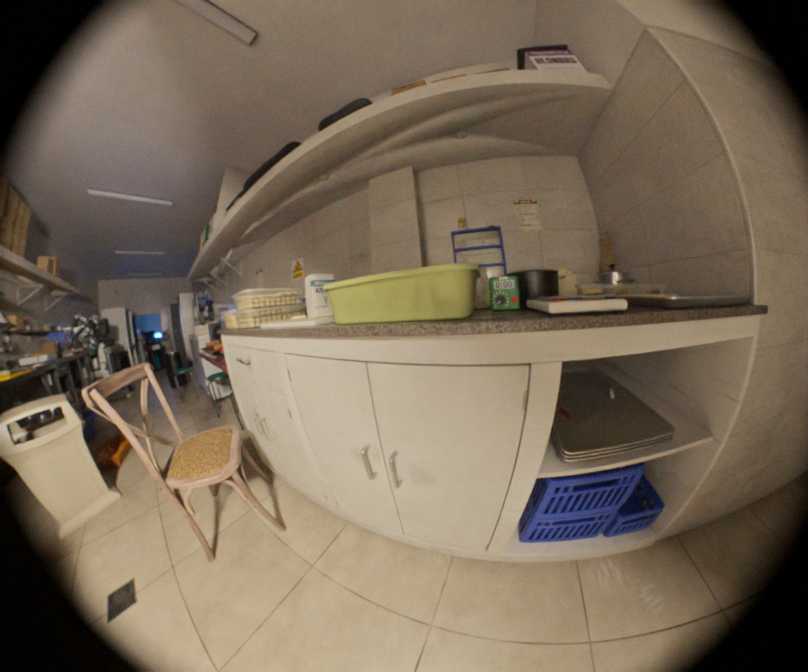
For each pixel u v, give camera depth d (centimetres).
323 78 75.5
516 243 104.6
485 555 37.6
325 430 52.0
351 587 28.6
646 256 46.0
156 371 220.8
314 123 124.6
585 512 28.7
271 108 86.7
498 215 105.9
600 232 80.3
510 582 26.0
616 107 27.0
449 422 36.9
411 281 37.5
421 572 36.6
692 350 23.5
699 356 20.5
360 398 44.3
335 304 45.4
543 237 97.6
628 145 33.2
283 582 23.6
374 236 126.8
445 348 35.3
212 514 39.2
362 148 87.1
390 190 118.5
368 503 52.2
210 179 133.7
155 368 219.3
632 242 53.6
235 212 112.6
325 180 112.2
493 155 96.2
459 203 113.4
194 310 331.4
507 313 38.9
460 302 35.6
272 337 55.8
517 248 104.8
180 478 26.5
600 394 51.9
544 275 46.6
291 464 69.5
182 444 41.2
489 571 32.8
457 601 23.3
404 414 40.4
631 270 58.5
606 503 26.1
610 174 53.3
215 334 130.3
